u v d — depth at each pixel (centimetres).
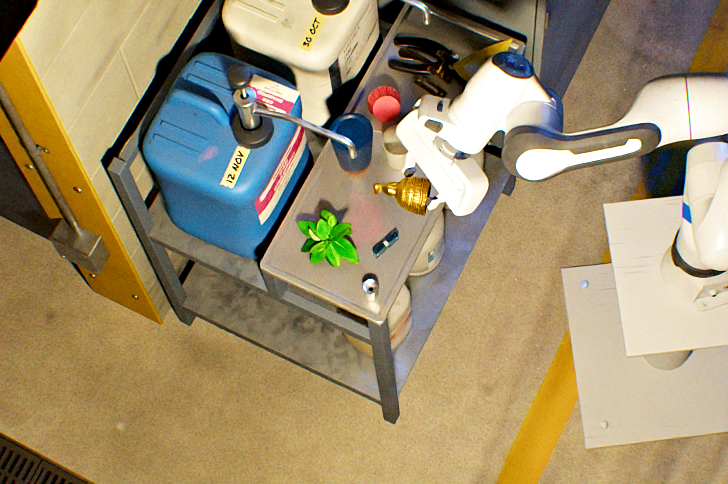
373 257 304.9
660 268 321.9
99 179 305.7
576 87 395.4
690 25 400.9
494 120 257.4
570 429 361.7
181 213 314.2
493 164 373.3
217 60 301.3
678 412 360.5
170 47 312.1
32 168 310.0
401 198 272.9
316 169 311.7
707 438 359.0
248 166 292.2
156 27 300.9
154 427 366.7
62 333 376.9
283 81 299.2
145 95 310.0
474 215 368.6
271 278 307.8
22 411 369.7
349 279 303.4
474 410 364.6
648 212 327.0
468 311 374.0
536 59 331.6
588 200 383.4
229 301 363.4
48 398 370.7
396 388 346.1
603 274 374.6
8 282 382.7
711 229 283.2
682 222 300.6
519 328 371.7
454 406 365.2
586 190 384.5
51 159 298.9
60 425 368.0
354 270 304.0
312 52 301.3
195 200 302.6
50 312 379.1
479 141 260.4
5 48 36.8
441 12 324.1
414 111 268.8
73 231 331.8
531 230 381.1
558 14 328.2
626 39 400.1
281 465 361.8
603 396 363.0
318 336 359.0
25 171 315.5
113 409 368.9
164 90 304.2
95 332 376.6
